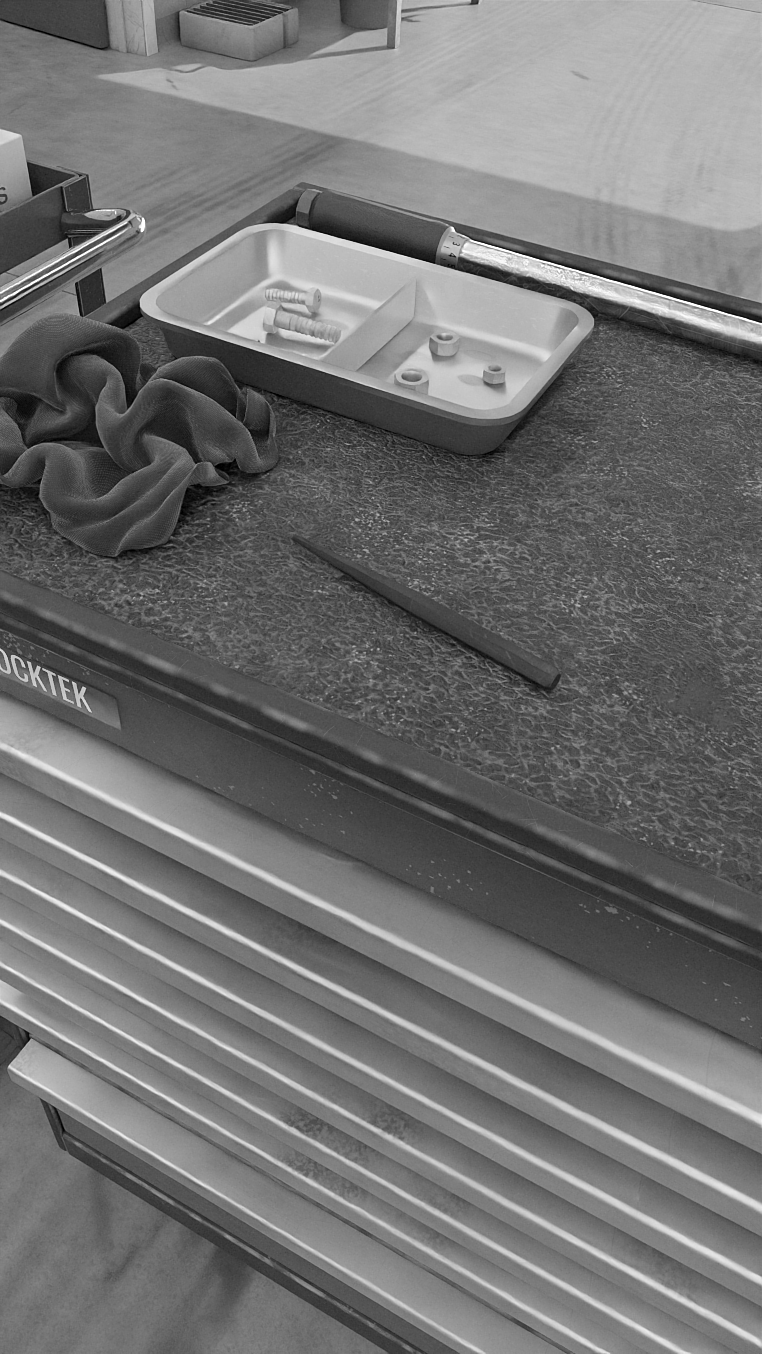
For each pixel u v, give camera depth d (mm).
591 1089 496
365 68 3929
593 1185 530
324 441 608
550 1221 580
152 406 564
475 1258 686
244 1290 1141
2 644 525
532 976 461
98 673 493
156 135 3389
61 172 902
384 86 3803
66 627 482
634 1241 574
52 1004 736
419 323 701
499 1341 769
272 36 3959
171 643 475
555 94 3824
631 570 541
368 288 710
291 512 562
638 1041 443
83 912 623
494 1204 590
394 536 551
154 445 554
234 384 584
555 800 437
